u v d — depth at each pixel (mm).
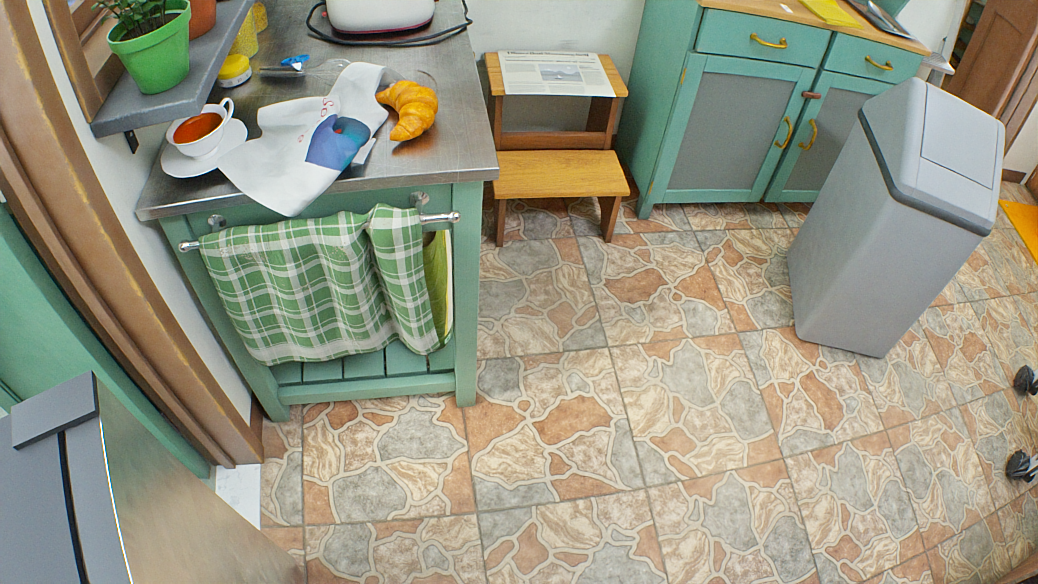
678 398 1467
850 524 1260
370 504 1266
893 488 1316
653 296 1656
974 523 1235
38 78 442
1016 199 2262
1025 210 2195
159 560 455
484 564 1204
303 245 820
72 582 359
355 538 1216
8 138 473
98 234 637
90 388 461
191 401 1018
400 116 813
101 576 371
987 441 1397
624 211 1853
